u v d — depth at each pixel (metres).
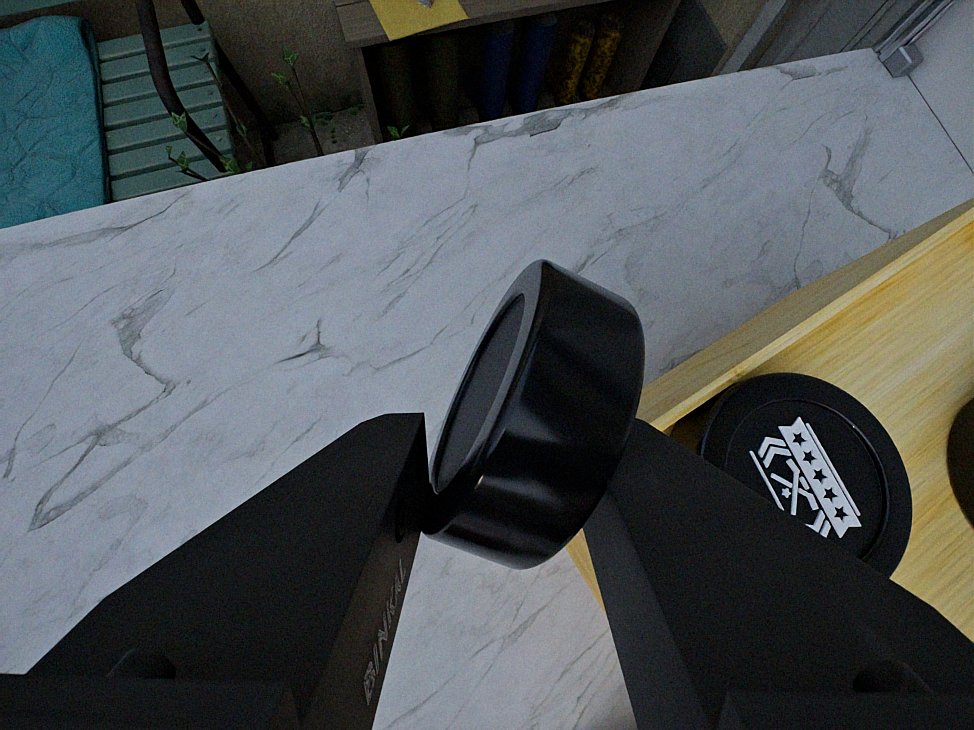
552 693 0.248
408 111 1.084
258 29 1.047
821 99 0.374
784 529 0.063
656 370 0.301
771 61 1.035
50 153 0.748
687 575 0.055
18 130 0.759
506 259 0.318
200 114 0.809
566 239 0.324
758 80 0.376
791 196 0.346
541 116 0.353
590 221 0.330
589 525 0.092
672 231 0.331
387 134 1.251
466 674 0.248
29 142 0.753
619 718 0.246
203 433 0.275
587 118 0.355
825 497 0.136
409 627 0.253
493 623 0.256
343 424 0.281
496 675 0.249
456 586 0.260
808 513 0.134
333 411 0.283
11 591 0.246
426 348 0.297
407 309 0.304
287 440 0.277
